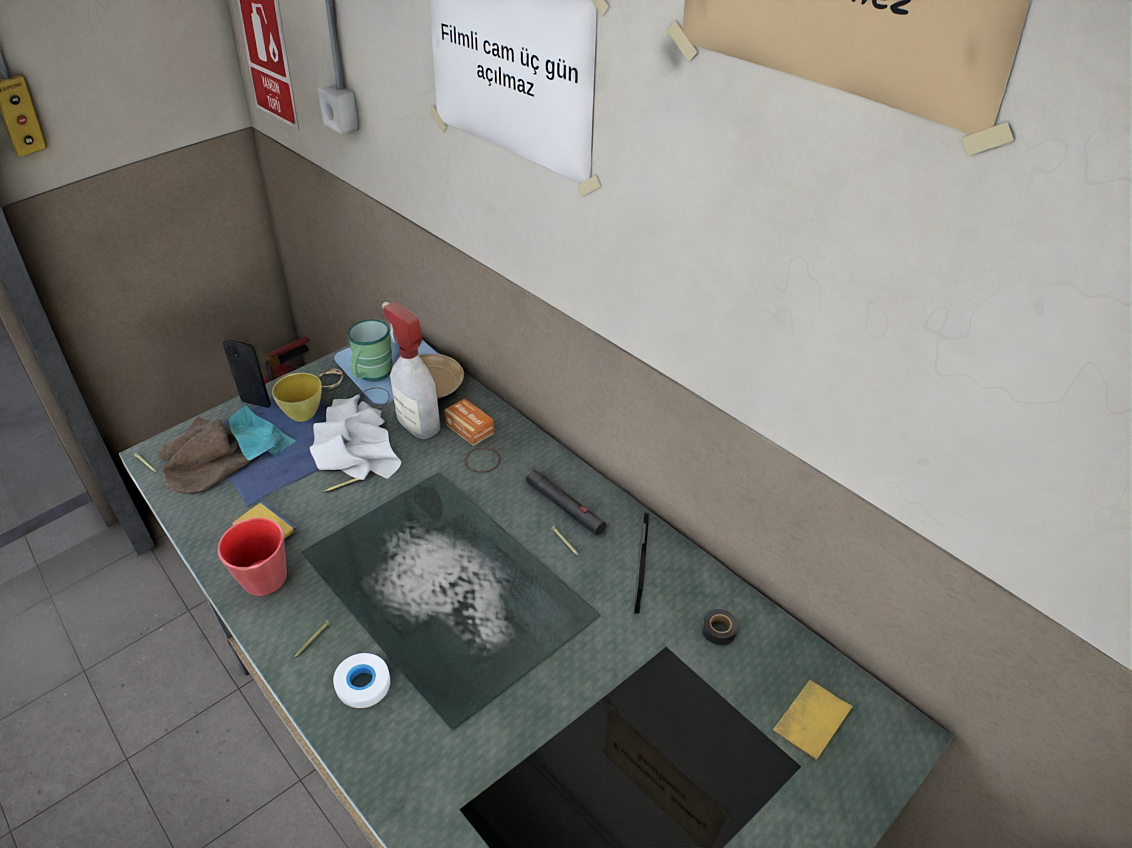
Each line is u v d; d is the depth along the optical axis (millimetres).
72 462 2334
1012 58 655
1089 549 809
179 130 1941
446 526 1382
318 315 2308
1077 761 934
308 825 1702
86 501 2450
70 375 1874
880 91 769
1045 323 747
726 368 1129
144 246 2030
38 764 1755
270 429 1534
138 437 2301
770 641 1210
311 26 1587
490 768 1044
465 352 1707
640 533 1380
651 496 1417
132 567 2253
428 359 1721
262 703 1937
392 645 1192
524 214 1327
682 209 1055
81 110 1739
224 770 1791
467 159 1379
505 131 1260
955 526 941
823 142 850
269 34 1747
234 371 1577
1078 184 664
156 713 1894
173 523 1366
